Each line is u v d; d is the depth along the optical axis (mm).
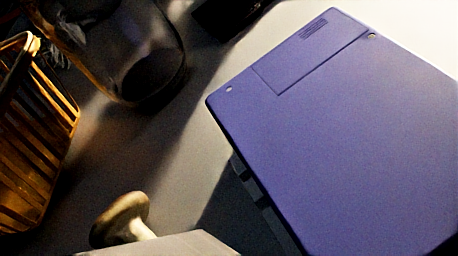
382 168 151
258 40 307
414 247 129
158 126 297
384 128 161
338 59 196
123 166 287
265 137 186
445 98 157
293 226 153
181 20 380
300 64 206
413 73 171
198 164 255
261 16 324
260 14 327
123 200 222
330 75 192
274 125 188
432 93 161
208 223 224
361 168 155
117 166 290
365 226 141
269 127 189
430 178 140
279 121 188
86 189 290
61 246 266
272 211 166
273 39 299
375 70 181
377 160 154
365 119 168
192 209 235
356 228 142
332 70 193
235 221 217
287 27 300
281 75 207
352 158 159
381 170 151
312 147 171
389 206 141
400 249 131
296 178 165
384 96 170
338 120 173
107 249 59
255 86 211
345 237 141
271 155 178
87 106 361
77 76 406
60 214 286
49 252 267
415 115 158
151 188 261
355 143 163
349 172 156
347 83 184
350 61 191
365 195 147
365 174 152
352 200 148
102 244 215
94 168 301
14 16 2300
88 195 285
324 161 164
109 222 215
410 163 147
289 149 176
